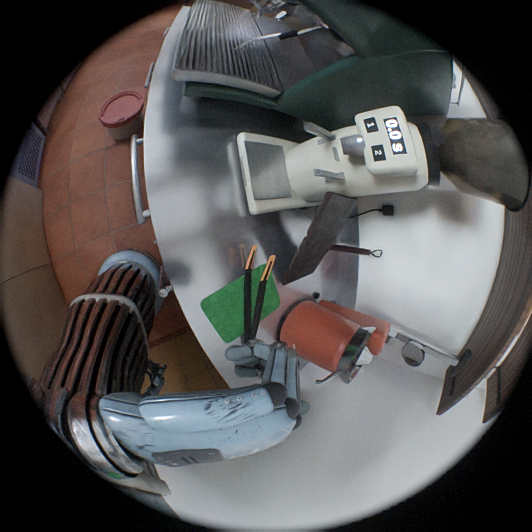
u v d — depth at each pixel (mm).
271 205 337
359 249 488
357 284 601
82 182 431
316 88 179
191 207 268
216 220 305
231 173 305
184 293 283
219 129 260
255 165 291
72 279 477
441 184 237
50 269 303
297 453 255
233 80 151
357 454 183
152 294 594
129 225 760
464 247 224
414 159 119
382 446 168
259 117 311
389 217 424
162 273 441
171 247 256
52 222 298
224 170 293
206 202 285
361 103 207
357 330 351
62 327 108
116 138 494
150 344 881
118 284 402
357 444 225
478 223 162
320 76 143
